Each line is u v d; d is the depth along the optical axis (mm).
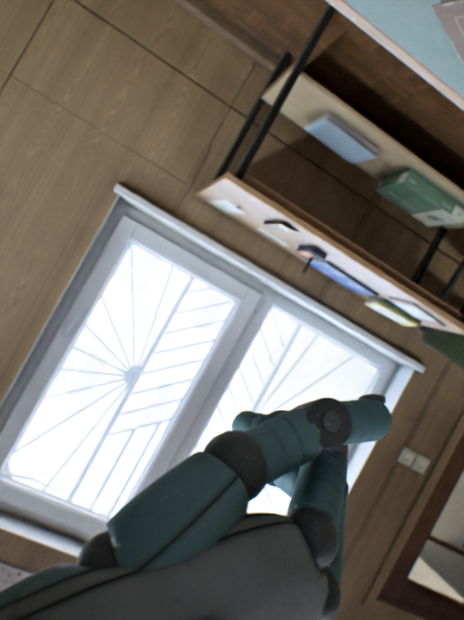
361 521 2644
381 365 2734
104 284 2317
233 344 2491
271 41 2209
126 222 2308
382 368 2746
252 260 2362
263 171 2334
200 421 2507
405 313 2241
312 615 121
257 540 117
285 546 119
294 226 1862
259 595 111
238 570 112
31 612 99
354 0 605
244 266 2313
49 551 2253
